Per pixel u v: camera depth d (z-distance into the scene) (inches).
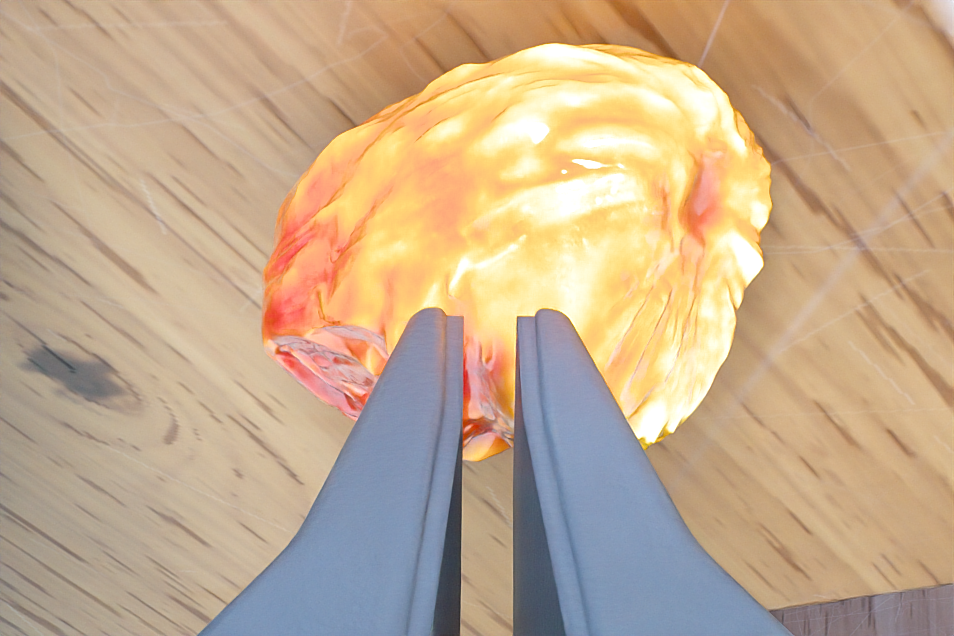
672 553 3.66
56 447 8.04
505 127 5.27
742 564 8.17
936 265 6.36
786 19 5.52
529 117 5.26
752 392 7.10
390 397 4.24
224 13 5.77
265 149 6.28
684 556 3.65
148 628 9.39
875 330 6.70
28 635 9.62
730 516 7.86
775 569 8.17
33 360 7.50
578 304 5.24
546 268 5.23
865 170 6.02
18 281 7.07
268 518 8.33
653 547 3.68
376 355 5.71
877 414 7.12
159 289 7.00
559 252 5.21
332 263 5.75
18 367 7.56
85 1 5.80
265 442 7.81
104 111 6.21
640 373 5.49
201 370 7.42
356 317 5.60
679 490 7.73
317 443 7.76
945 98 5.71
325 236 5.78
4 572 9.07
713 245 5.58
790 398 7.10
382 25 5.74
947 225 6.19
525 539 4.20
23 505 8.50
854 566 8.07
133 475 8.16
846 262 6.41
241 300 7.00
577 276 5.22
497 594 8.66
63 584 9.10
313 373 6.19
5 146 6.42
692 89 5.41
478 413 5.69
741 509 7.80
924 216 6.16
